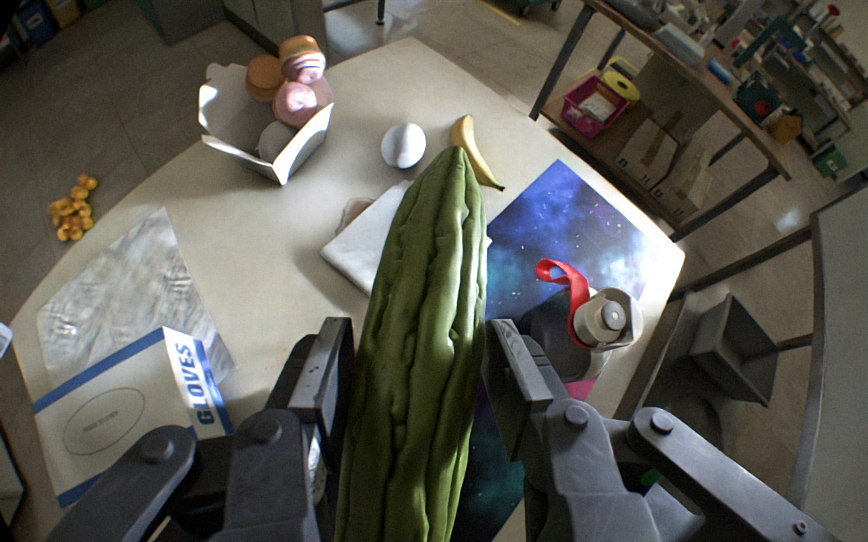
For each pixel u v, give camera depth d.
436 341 0.076
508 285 0.443
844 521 0.251
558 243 0.498
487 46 1.898
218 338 0.299
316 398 0.053
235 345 0.305
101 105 0.900
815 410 0.422
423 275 0.083
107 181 0.837
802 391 1.682
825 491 0.310
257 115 0.374
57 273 0.224
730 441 1.026
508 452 0.072
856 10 2.254
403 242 0.090
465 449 0.080
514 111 0.590
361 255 0.390
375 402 0.070
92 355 0.223
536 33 2.186
